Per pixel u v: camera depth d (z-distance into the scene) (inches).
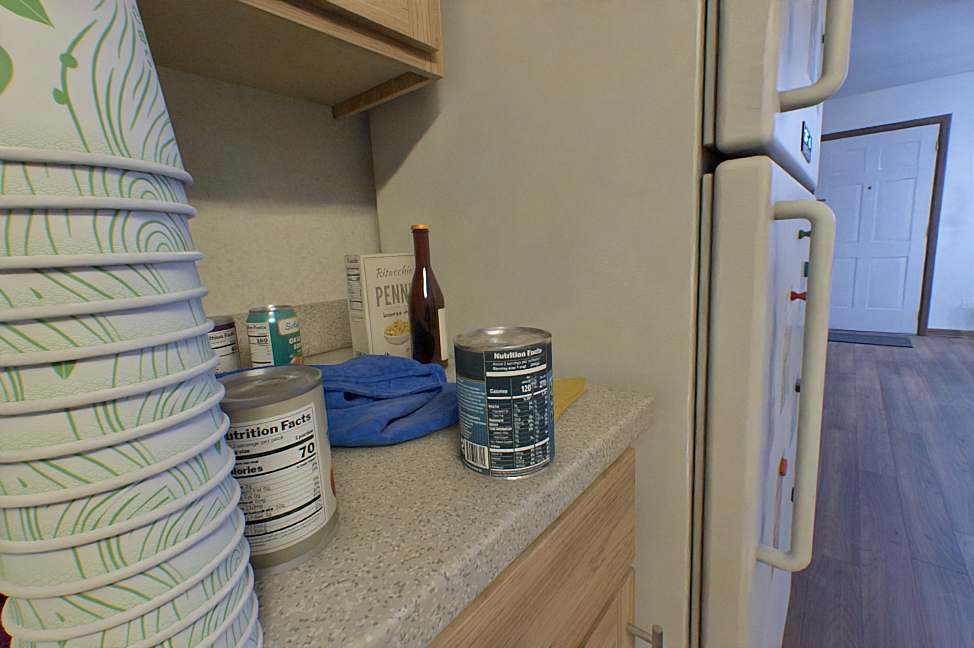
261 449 9.88
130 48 6.15
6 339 5.34
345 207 34.78
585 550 17.22
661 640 20.28
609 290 23.38
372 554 10.85
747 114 18.21
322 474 11.12
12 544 5.68
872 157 171.56
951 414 99.05
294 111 31.18
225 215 28.17
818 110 35.05
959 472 75.95
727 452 20.81
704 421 21.74
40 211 5.33
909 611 49.16
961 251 160.28
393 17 22.26
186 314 6.78
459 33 27.14
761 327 19.29
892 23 113.12
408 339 29.37
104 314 5.79
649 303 22.10
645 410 19.92
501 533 11.70
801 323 35.86
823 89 17.58
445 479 14.19
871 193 173.35
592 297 24.09
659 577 24.14
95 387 5.75
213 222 27.66
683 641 23.84
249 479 9.89
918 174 164.24
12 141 5.13
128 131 5.95
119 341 5.89
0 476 5.63
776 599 33.26
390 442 16.63
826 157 180.41
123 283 5.91
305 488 10.61
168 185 6.57
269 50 23.73
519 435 13.72
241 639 7.65
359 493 13.63
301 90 29.67
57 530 5.76
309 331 32.22
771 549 21.84
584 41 22.15
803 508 20.31
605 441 16.69
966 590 51.62
